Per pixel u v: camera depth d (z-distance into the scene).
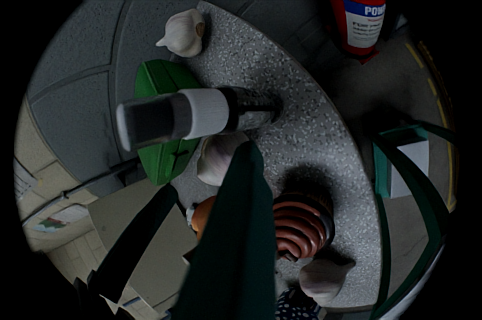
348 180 0.091
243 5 0.145
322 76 0.689
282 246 0.081
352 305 0.093
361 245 0.089
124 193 0.291
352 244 0.096
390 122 0.471
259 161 0.073
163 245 0.296
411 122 0.321
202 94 0.055
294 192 0.102
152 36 0.133
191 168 0.257
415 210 0.366
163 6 0.089
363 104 0.575
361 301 0.080
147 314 0.647
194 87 0.150
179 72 0.149
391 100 0.417
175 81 0.133
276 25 0.221
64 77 0.058
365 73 0.480
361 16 0.060
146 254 0.258
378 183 0.493
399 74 0.288
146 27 0.110
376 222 0.076
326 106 0.086
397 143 0.345
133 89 0.209
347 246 0.101
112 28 0.069
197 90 0.056
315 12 0.179
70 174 0.214
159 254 0.278
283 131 0.119
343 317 0.813
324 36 0.299
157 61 0.135
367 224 0.083
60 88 0.063
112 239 0.220
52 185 0.148
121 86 0.180
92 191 0.385
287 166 0.127
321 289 0.083
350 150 0.084
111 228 0.231
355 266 0.094
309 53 0.397
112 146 0.301
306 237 0.076
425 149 0.189
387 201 0.582
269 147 0.134
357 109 0.616
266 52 0.099
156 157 0.162
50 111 0.064
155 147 0.148
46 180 0.115
